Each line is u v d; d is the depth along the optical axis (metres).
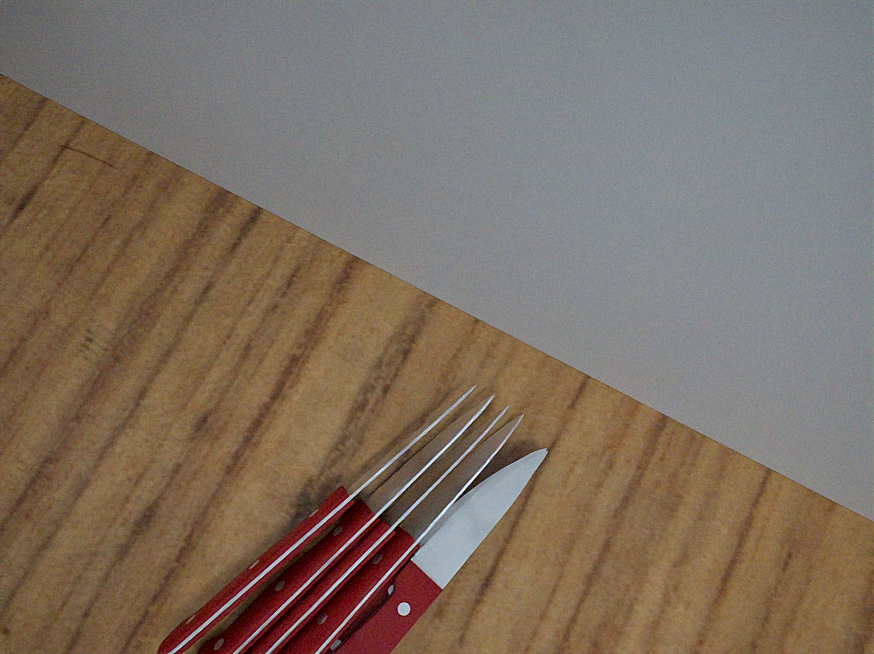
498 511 0.402
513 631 0.401
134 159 0.473
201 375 0.436
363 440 0.427
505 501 0.403
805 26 0.147
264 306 0.448
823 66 0.153
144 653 0.396
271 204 0.446
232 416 0.430
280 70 0.279
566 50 0.188
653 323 0.319
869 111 0.158
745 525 0.416
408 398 0.434
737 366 0.315
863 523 0.417
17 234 0.459
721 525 0.416
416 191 0.318
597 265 0.294
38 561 0.408
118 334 0.442
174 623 0.400
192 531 0.413
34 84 0.470
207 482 0.420
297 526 0.400
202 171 0.457
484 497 0.402
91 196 0.466
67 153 0.474
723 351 0.308
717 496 0.420
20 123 0.479
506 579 0.408
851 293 0.223
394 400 0.433
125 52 0.342
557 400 0.434
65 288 0.450
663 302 0.295
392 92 0.252
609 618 0.403
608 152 0.220
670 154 0.206
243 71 0.296
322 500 0.418
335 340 0.443
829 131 0.169
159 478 0.421
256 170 0.402
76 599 0.403
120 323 0.444
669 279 0.274
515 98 0.219
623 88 0.191
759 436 0.383
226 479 0.421
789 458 0.391
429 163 0.287
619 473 0.423
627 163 0.220
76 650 0.397
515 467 0.406
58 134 0.477
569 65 0.193
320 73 0.265
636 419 0.432
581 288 0.324
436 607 0.404
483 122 0.240
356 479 0.421
